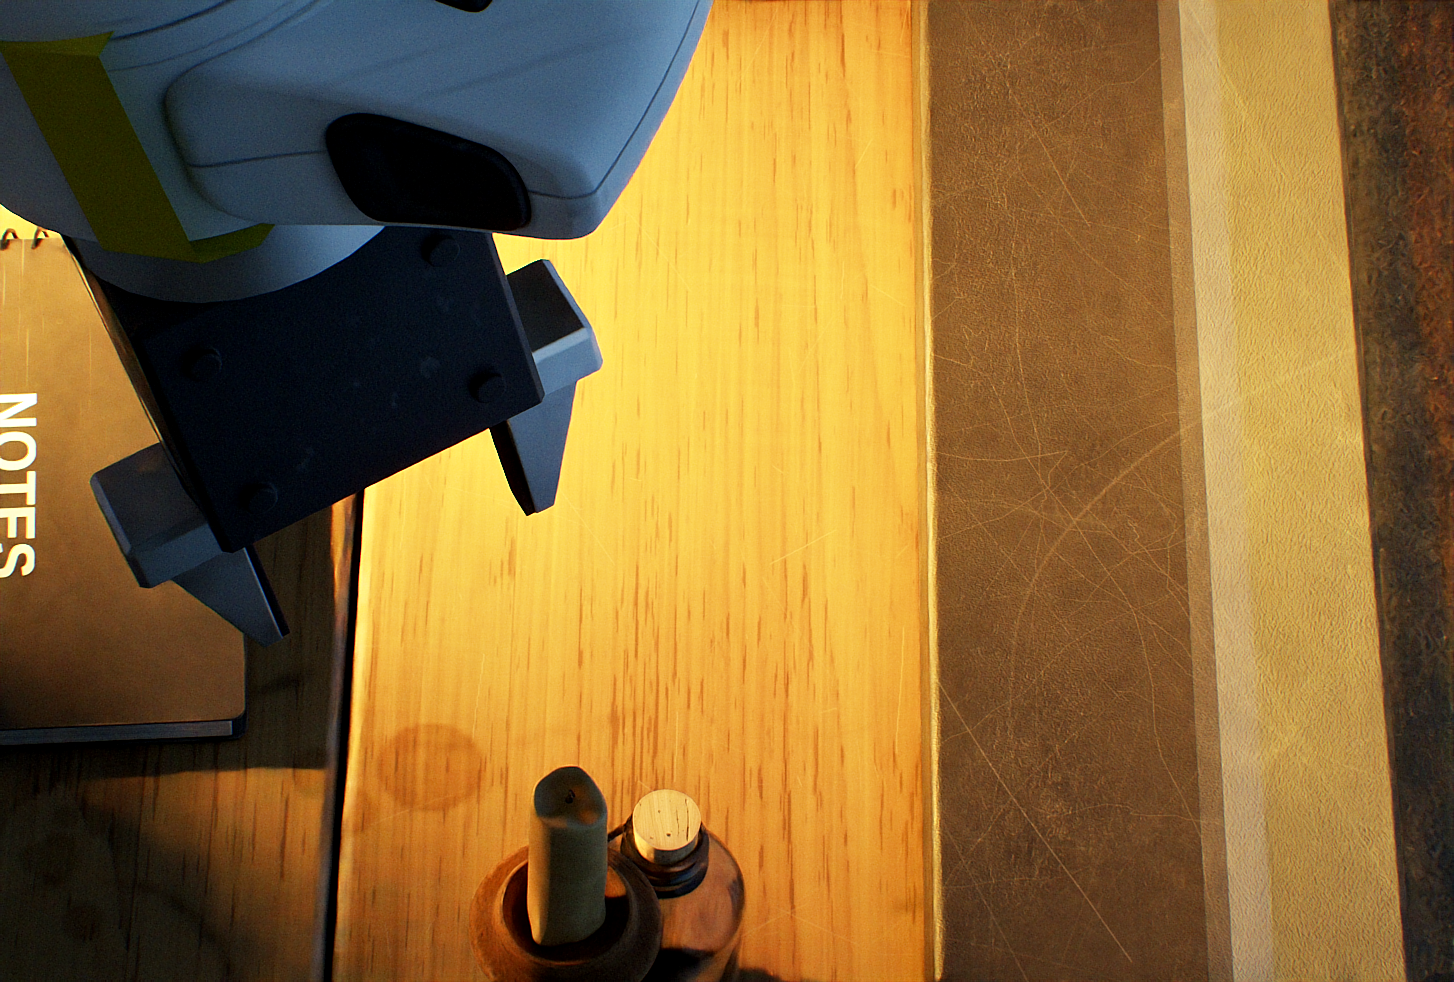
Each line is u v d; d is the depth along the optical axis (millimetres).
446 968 1054
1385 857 1053
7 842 1068
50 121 670
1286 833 1056
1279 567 1096
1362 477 1112
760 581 1117
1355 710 1075
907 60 1210
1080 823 1055
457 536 1120
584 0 673
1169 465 1111
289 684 1095
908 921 1067
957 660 1078
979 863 1048
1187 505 1105
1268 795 1061
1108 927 1040
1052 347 1129
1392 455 1170
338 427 751
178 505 779
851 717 1097
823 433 1142
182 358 724
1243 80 1179
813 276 1169
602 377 1149
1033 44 1183
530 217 672
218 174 675
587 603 1111
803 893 1069
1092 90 1175
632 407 1144
